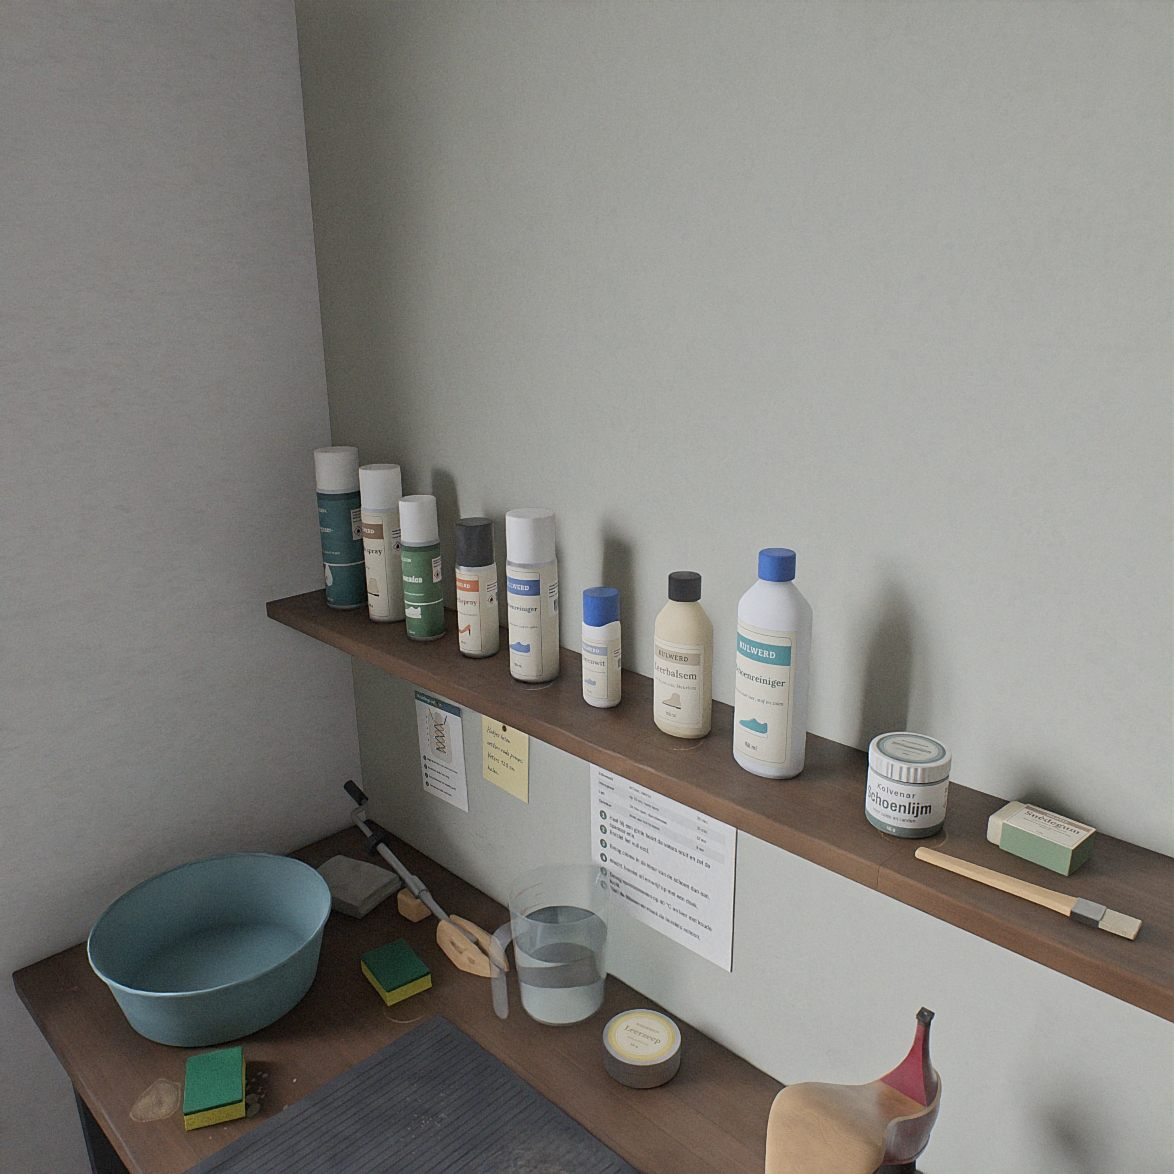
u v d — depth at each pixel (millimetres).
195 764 1351
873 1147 650
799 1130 664
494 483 1157
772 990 1011
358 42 1162
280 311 1308
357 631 1190
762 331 848
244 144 1230
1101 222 642
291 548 1390
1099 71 623
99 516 1196
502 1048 1080
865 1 721
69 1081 1309
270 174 1261
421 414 1232
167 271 1195
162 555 1261
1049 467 701
